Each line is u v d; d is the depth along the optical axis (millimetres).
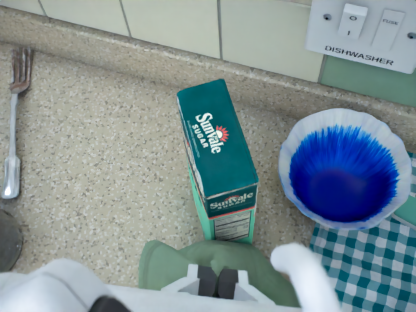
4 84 606
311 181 517
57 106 588
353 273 479
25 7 562
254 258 418
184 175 542
